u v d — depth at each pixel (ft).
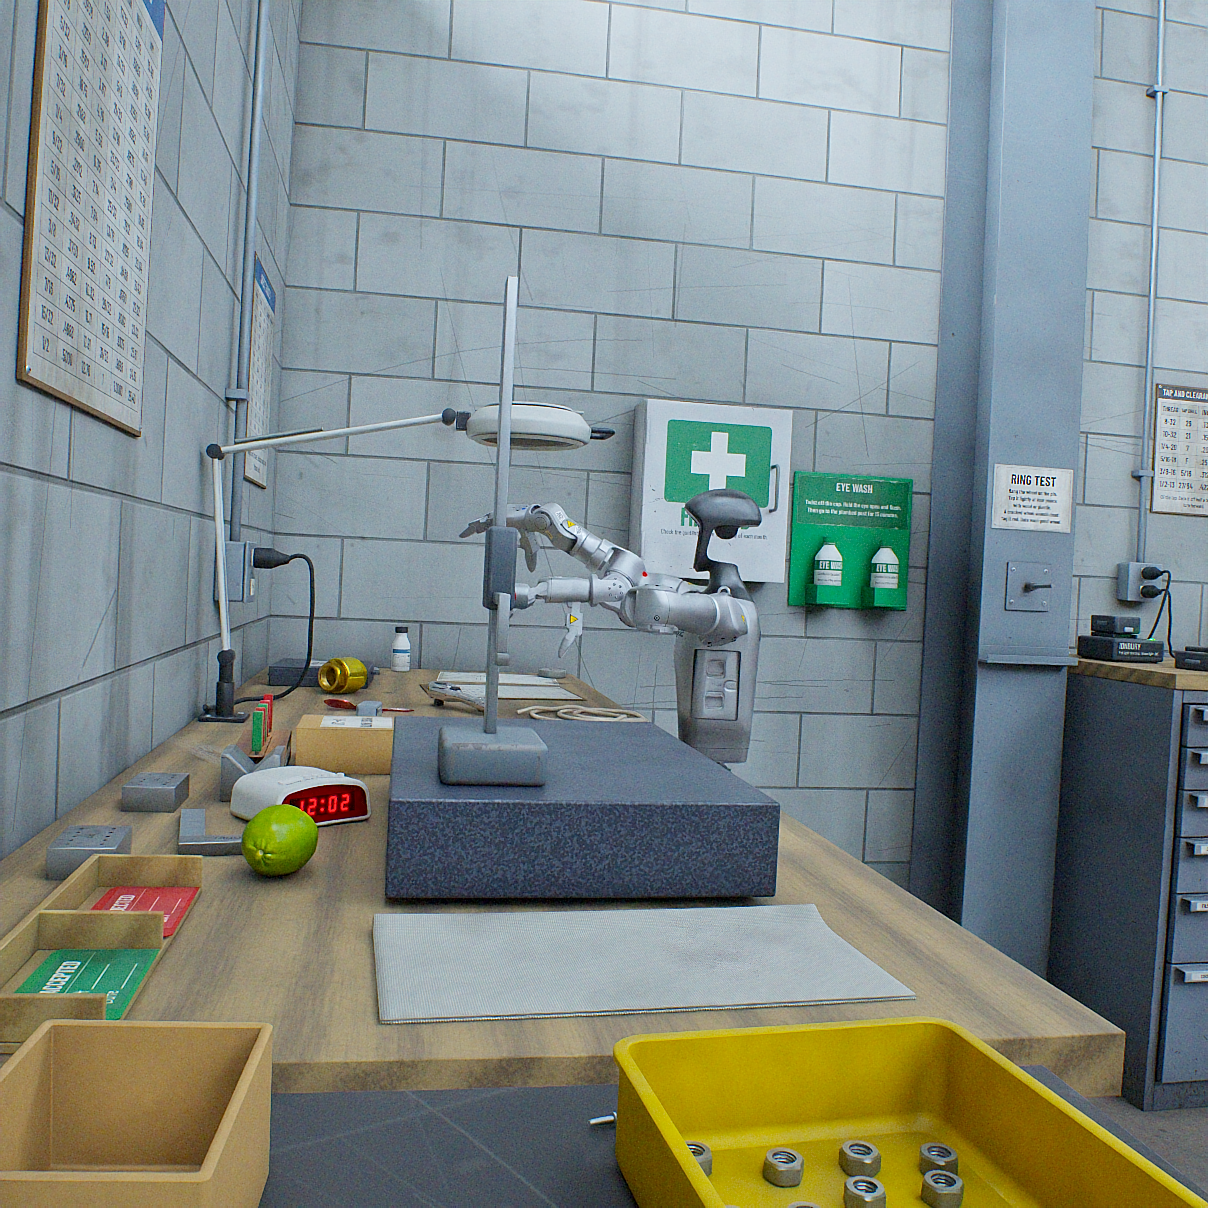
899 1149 1.462
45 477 3.179
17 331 2.886
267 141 7.285
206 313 5.512
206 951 2.298
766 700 9.549
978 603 9.612
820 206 9.520
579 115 9.130
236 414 6.248
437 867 2.669
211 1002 2.033
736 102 9.364
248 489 7.282
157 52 4.112
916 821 9.777
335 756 4.330
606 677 9.295
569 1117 1.540
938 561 9.748
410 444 8.960
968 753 9.661
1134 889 8.181
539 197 9.090
